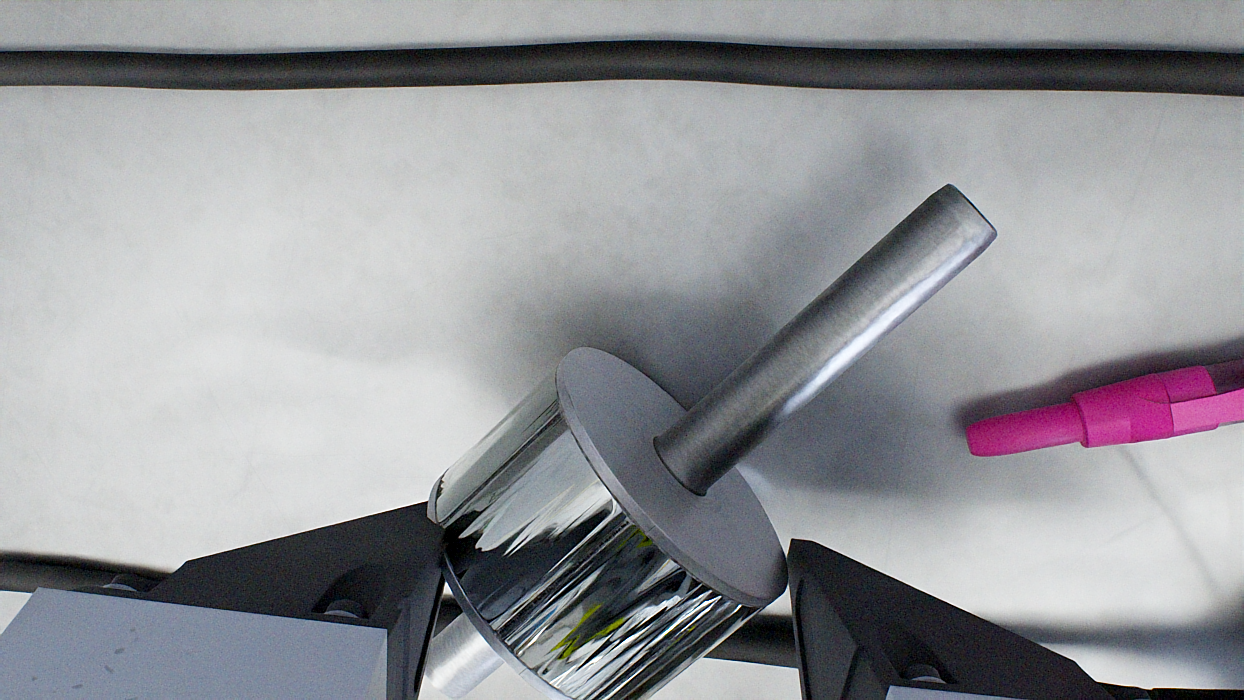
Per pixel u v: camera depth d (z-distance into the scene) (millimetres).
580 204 199
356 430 219
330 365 217
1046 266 186
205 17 204
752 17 186
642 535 154
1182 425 176
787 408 168
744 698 218
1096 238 184
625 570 156
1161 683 201
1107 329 187
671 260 199
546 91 195
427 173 203
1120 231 183
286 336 217
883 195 189
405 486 220
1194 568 194
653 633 161
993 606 203
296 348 217
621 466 159
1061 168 182
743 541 176
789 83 182
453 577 166
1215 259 181
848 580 168
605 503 155
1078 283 186
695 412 174
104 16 208
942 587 204
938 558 203
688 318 201
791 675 214
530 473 162
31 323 227
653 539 154
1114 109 178
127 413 228
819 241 193
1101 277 185
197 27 205
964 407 195
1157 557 195
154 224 216
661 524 155
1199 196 179
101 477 234
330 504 224
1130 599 198
